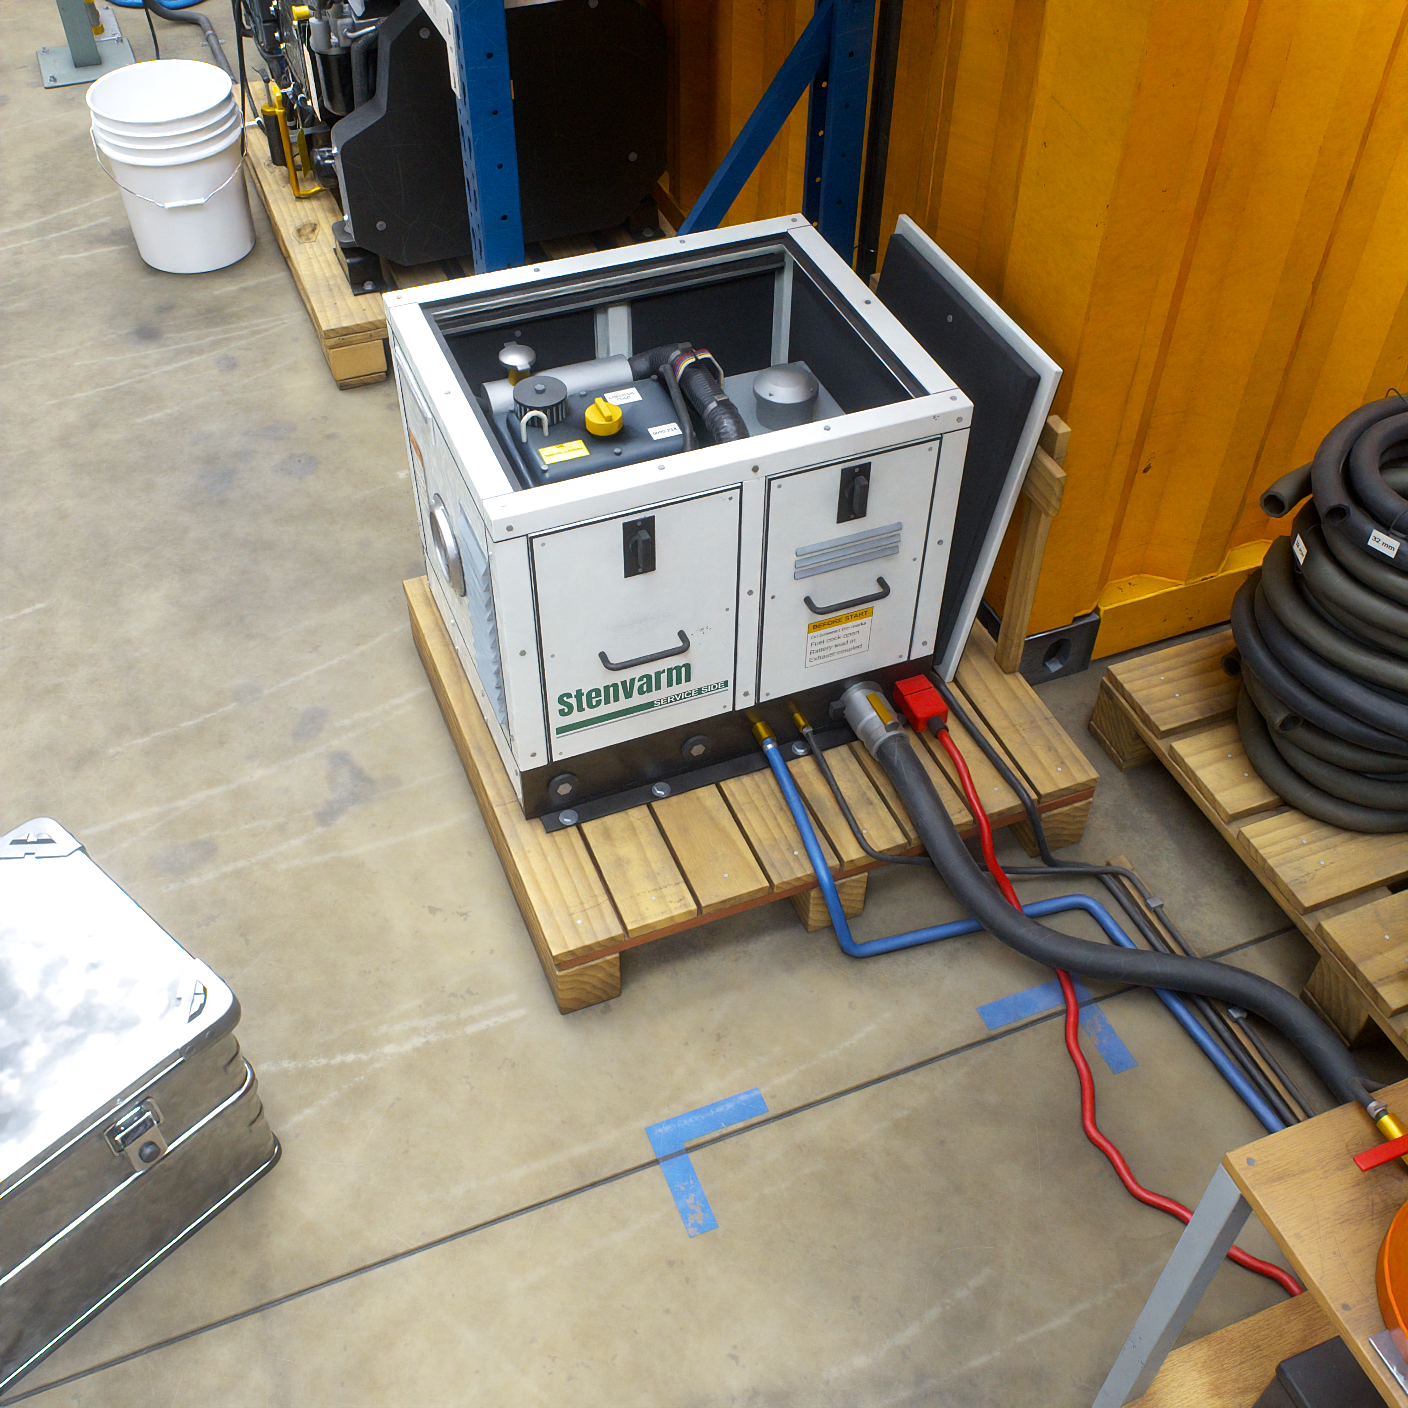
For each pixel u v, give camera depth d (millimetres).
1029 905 2205
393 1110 1988
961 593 2243
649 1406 1731
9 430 3018
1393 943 2016
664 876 2080
